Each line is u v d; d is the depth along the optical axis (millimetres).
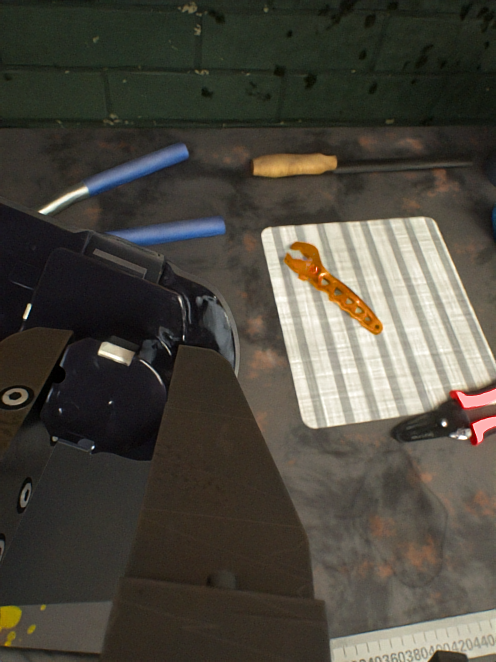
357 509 462
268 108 679
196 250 582
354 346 541
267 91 656
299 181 652
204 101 657
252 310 551
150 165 615
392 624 420
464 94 702
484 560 452
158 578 88
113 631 74
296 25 584
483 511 473
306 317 552
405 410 511
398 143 707
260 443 117
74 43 569
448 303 581
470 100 713
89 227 582
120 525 430
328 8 572
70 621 398
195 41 585
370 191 657
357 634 413
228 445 115
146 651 73
